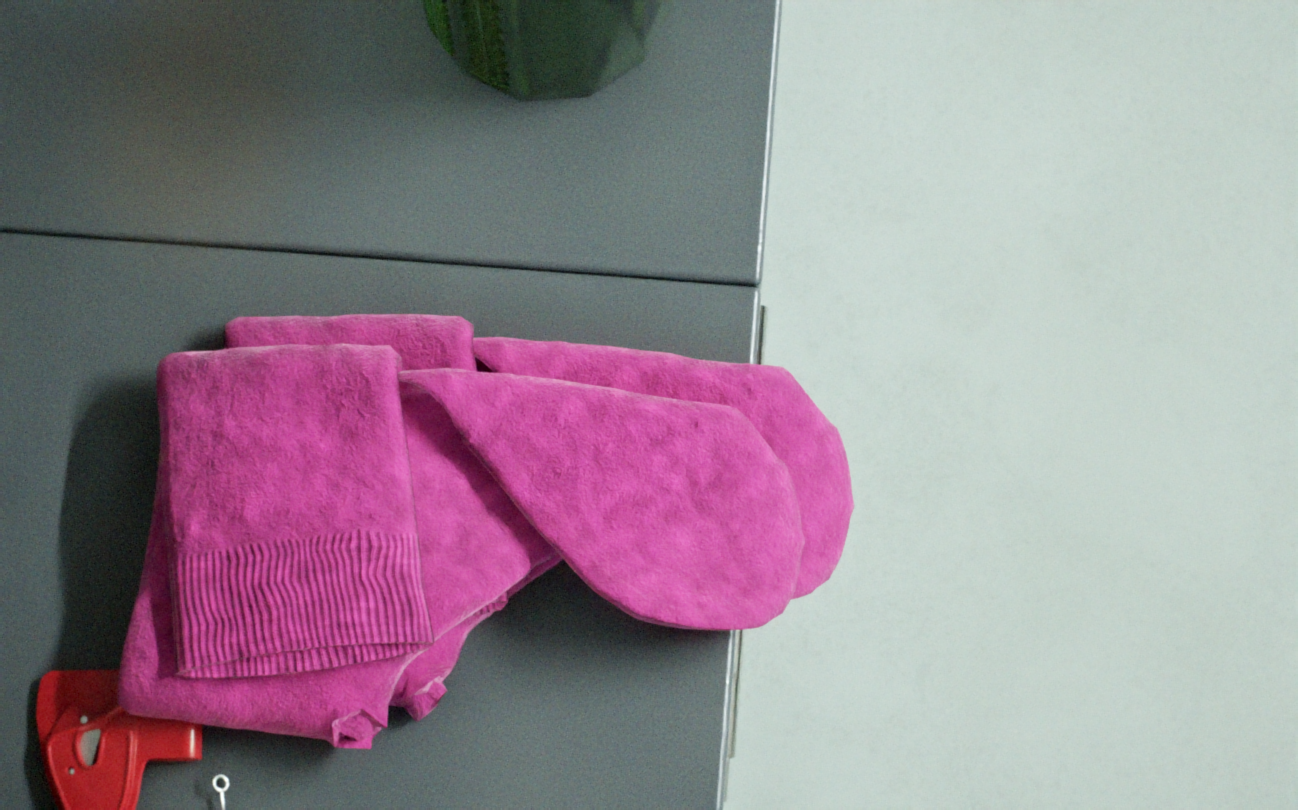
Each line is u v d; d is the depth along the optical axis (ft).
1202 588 7.115
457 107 4.239
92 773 4.059
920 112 7.302
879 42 7.331
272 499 4.023
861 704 7.071
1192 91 7.311
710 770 4.089
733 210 4.215
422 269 4.201
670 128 4.234
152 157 4.227
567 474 4.055
